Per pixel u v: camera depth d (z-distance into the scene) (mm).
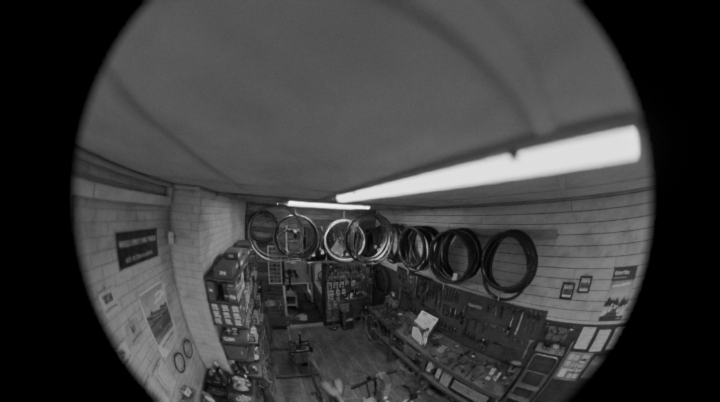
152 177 667
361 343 3095
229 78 146
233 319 1149
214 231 1499
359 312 4184
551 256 1109
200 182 943
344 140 365
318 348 2790
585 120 113
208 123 239
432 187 522
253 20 81
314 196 1698
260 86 176
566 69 66
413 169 577
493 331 1469
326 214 4072
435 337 2110
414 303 2933
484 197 1259
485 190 930
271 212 3530
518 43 78
